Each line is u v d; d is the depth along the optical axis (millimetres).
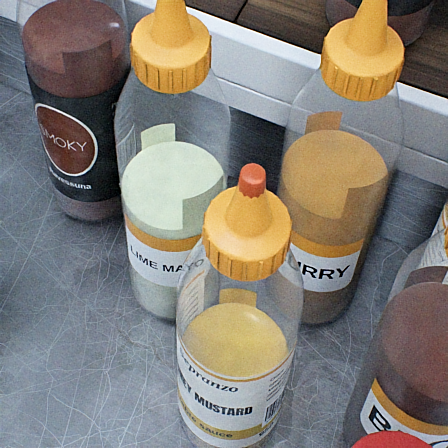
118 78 542
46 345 581
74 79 520
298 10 558
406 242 641
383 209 624
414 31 532
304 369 580
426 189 588
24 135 693
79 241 633
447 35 550
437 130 522
